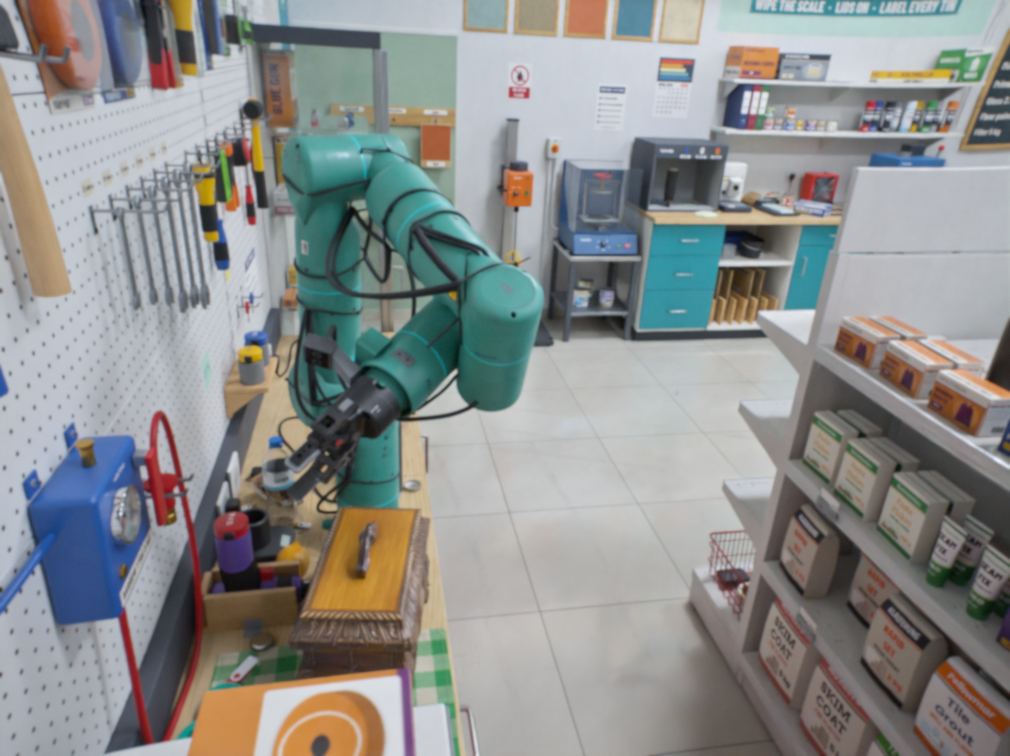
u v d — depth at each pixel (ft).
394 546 3.749
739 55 15.385
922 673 5.226
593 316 18.015
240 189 6.367
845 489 5.754
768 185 17.385
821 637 6.017
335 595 3.390
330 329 3.295
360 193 3.557
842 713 5.989
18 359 2.329
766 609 7.271
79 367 2.779
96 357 2.947
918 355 5.042
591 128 16.046
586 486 10.863
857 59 16.537
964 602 4.833
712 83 16.134
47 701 2.533
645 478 11.161
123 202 3.334
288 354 7.581
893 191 5.580
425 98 15.132
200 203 4.582
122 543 2.540
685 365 15.400
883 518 5.382
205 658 3.849
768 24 15.826
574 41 15.213
